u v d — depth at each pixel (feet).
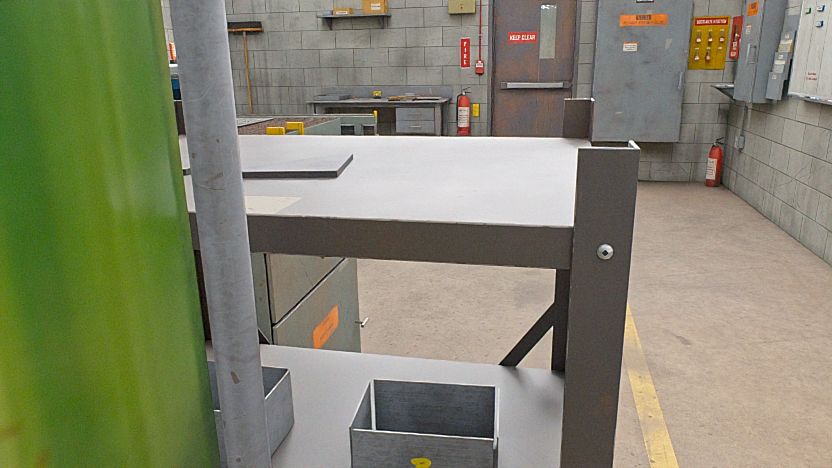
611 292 1.246
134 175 0.902
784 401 7.589
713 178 19.696
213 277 1.144
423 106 20.137
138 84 0.904
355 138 2.669
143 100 0.917
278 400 2.315
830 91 12.574
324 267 5.609
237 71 23.091
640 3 18.698
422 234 1.310
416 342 9.346
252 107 23.372
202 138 1.067
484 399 2.286
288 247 1.389
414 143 2.478
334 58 22.146
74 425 0.830
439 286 11.620
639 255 13.199
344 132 16.287
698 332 9.507
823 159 12.863
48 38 0.747
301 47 22.295
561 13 20.547
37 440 0.776
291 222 1.370
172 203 1.001
